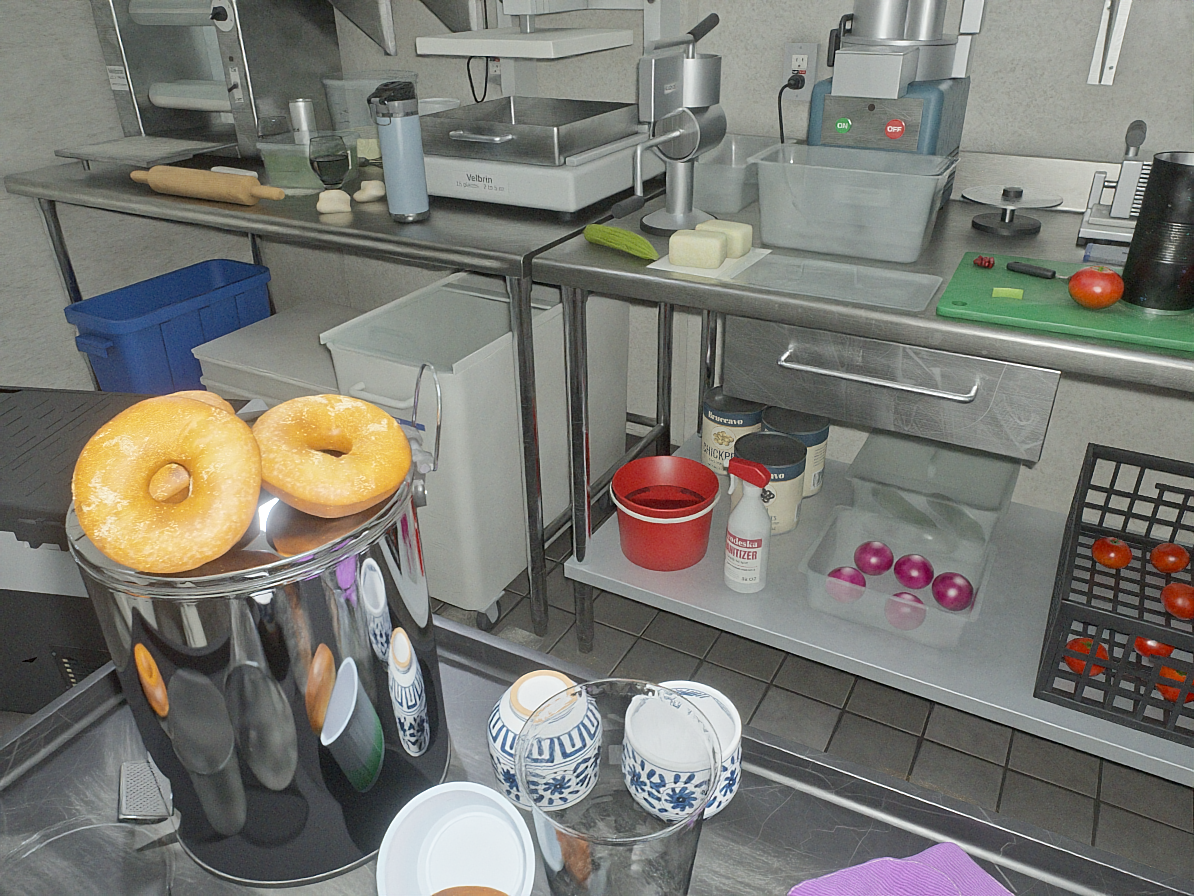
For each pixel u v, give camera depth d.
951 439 1.321
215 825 0.565
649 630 2.063
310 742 0.538
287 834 0.566
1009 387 1.247
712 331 2.212
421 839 0.579
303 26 2.267
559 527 1.994
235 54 2.146
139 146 2.272
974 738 1.760
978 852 0.602
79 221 2.493
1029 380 1.229
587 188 1.745
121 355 2.327
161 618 0.481
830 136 1.588
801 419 2.058
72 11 2.349
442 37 1.760
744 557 1.730
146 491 0.466
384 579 0.535
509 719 0.625
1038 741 1.750
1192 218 1.153
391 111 1.654
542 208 1.756
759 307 1.370
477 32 1.868
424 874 0.579
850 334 1.333
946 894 0.552
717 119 1.633
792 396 1.422
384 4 2.379
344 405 0.541
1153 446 1.902
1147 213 1.192
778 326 1.382
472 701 0.737
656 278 1.443
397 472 0.516
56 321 2.500
